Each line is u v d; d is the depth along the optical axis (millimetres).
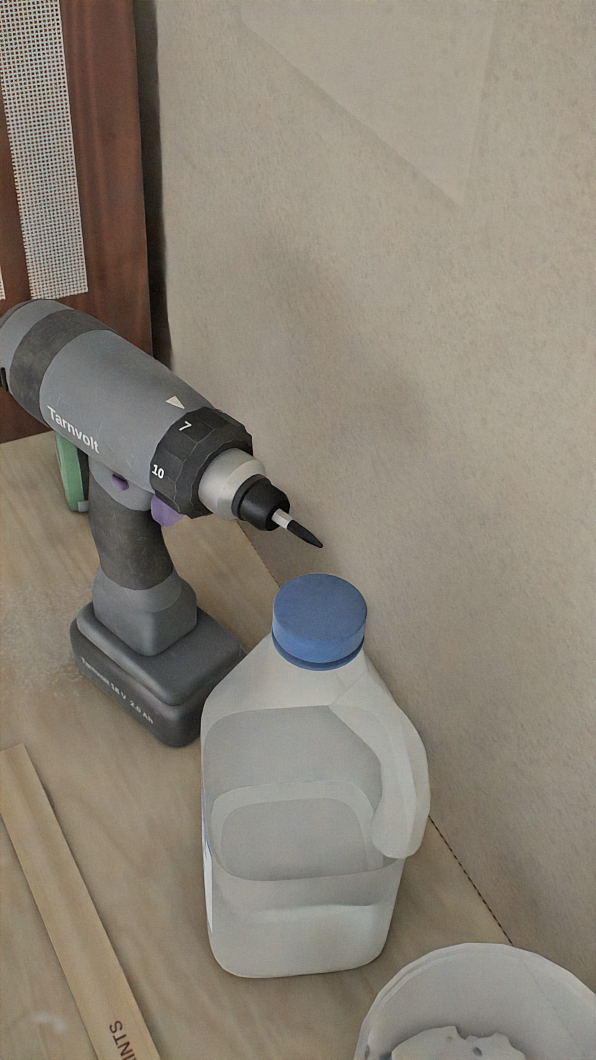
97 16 787
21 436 1002
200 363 956
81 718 715
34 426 1001
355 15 566
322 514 802
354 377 689
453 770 724
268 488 539
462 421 586
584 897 615
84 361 575
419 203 562
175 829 661
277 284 755
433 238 560
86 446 580
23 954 602
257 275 783
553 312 488
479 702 662
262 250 762
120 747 701
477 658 648
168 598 674
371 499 718
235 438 550
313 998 593
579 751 575
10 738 701
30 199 855
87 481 834
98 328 596
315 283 700
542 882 655
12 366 596
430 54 516
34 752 695
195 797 678
